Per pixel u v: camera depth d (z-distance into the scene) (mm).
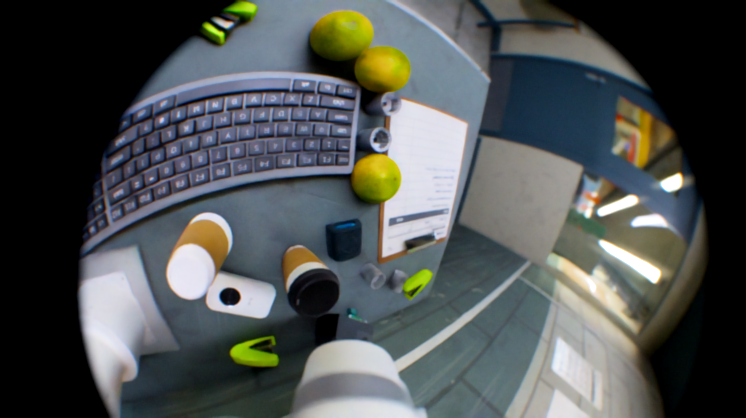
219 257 126
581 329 629
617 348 522
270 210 199
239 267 204
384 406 73
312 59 105
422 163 307
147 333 99
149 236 86
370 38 87
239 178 138
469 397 349
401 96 204
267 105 110
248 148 126
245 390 253
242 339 255
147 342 99
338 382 81
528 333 561
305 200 224
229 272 195
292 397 281
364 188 218
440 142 300
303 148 167
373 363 121
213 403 196
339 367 92
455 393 356
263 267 231
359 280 380
